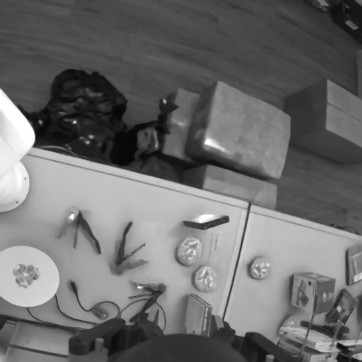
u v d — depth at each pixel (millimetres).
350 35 2154
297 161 1981
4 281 583
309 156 2005
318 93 1621
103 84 1453
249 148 1452
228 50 1859
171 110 1457
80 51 1655
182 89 1651
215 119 1421
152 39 1747
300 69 1992
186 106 1640
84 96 1381
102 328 197
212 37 1834
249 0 1901
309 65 2014
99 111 1390
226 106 1449
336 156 1935
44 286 617
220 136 1422
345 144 1666
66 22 1631
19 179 635
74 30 1643
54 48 1622
